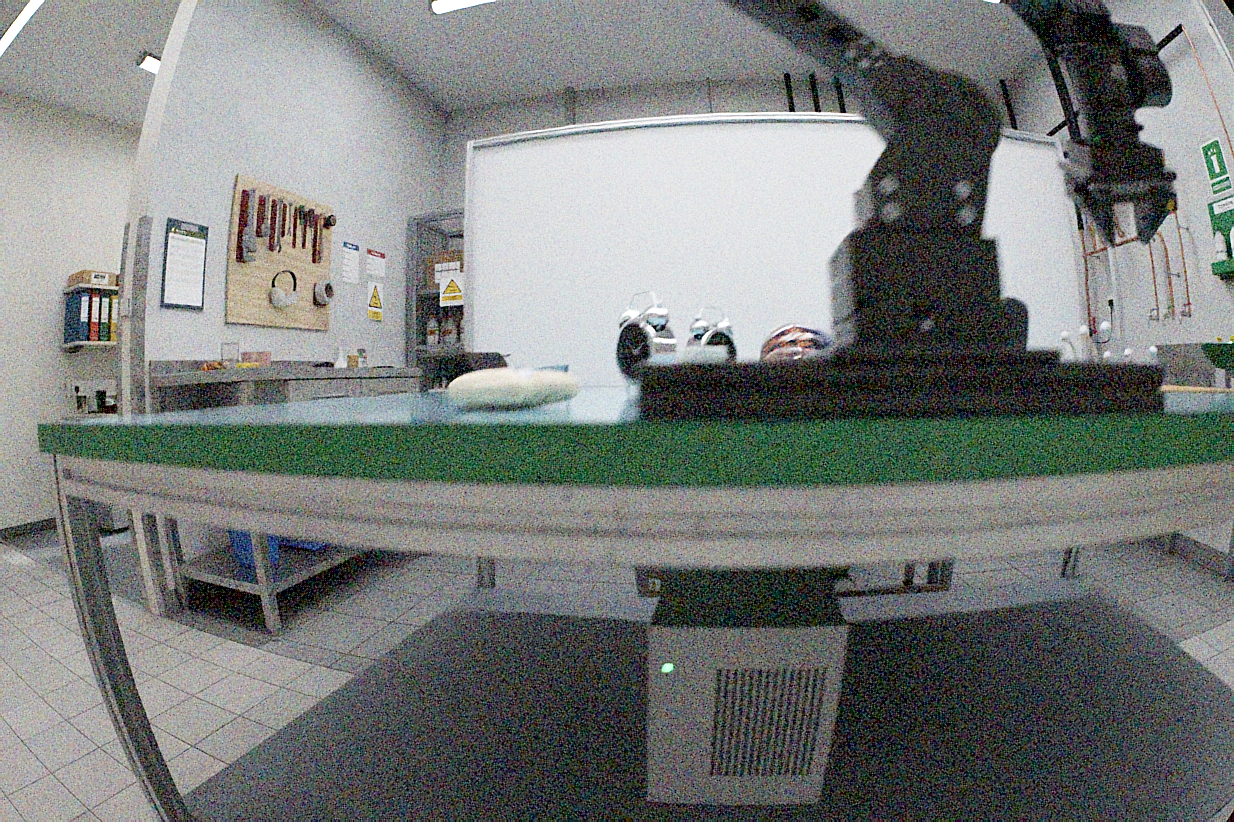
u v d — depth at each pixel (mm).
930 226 297
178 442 392
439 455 337
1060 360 267
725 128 1523
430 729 914
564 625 1411
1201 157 1246
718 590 815
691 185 1556
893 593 1713
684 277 1578
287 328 2581
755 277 1536
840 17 318
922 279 298
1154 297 1911
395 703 996
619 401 573
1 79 1557
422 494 352
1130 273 2111
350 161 2994
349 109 2911
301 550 2126
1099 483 261
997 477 269
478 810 696
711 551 317
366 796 698
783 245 1513
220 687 1325
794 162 1488
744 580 850
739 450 300
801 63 3380
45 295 2599
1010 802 538
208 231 1992
